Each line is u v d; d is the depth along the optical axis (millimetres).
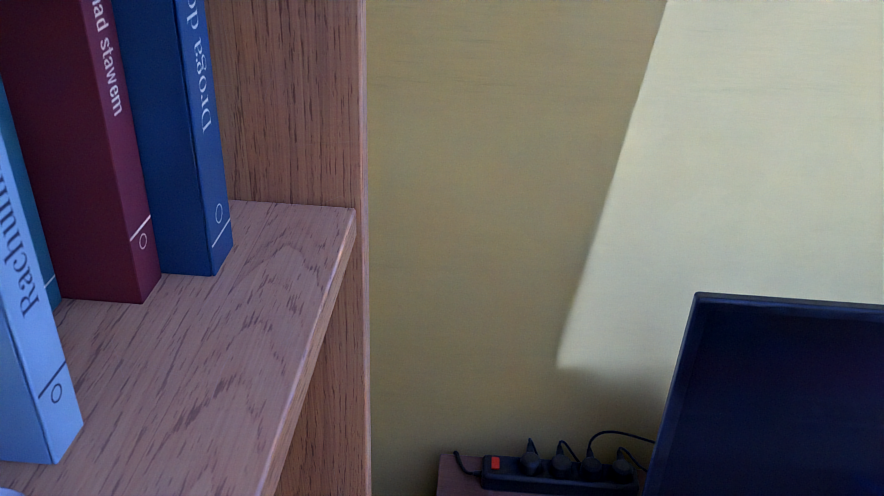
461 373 1352
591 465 1291
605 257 1206
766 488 1110
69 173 329
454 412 1402
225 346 340
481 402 1385
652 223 1168
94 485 272
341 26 399
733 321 960
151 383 318
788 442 1060
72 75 305
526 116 1092
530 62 1050
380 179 1161
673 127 1085
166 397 311
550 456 1444
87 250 350
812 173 1107
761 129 1078
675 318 1258
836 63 1022
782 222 1152
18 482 272
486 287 1252
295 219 438
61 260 354
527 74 1060
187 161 352
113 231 343
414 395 1387
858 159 1091
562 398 1366
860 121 1062
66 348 335
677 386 1020
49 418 271
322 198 453
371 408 1412
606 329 1280
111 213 338
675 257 1197
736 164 1108
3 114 309
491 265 1229
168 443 290
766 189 1125
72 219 341
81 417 294
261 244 414
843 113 1057
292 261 401
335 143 434
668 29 1014
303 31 401
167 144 348
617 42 1028
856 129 1068
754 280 1209
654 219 1164
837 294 1212
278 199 456
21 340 250
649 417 1376
